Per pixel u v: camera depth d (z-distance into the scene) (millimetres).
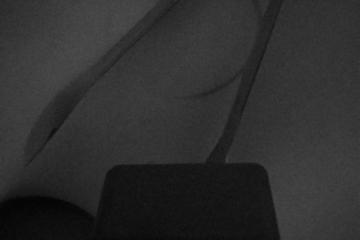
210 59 407
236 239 143
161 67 407
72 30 393
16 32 391
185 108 419
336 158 441
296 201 452
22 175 429
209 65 409
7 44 394
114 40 398
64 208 425
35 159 425
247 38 404
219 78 413
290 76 416
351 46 411
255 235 144
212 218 150
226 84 414
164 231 146
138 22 387
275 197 450
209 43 403
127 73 407
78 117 416
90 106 413
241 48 406
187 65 408
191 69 409
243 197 158
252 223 148
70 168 429
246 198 157
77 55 400
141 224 149
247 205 155
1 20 388
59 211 422
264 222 149
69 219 421
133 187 163
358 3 400
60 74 404
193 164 173
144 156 430
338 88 421
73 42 396
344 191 452
